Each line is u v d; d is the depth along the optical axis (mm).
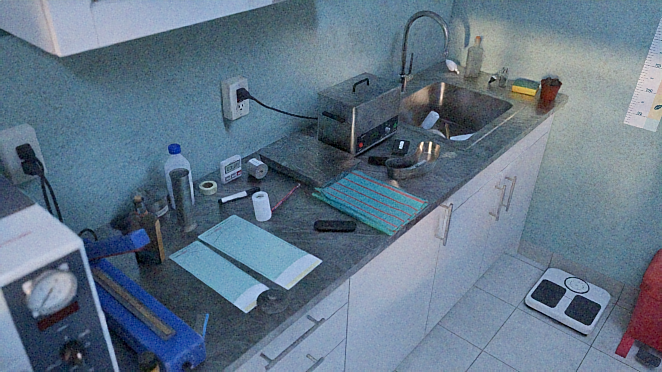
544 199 2643
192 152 1658
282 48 1788
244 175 1740
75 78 1296
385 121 1906
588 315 2429
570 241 2644
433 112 2384
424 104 2426
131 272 1347
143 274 1342
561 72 2350
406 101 2300
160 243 1354
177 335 1095
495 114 2330
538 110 2209
